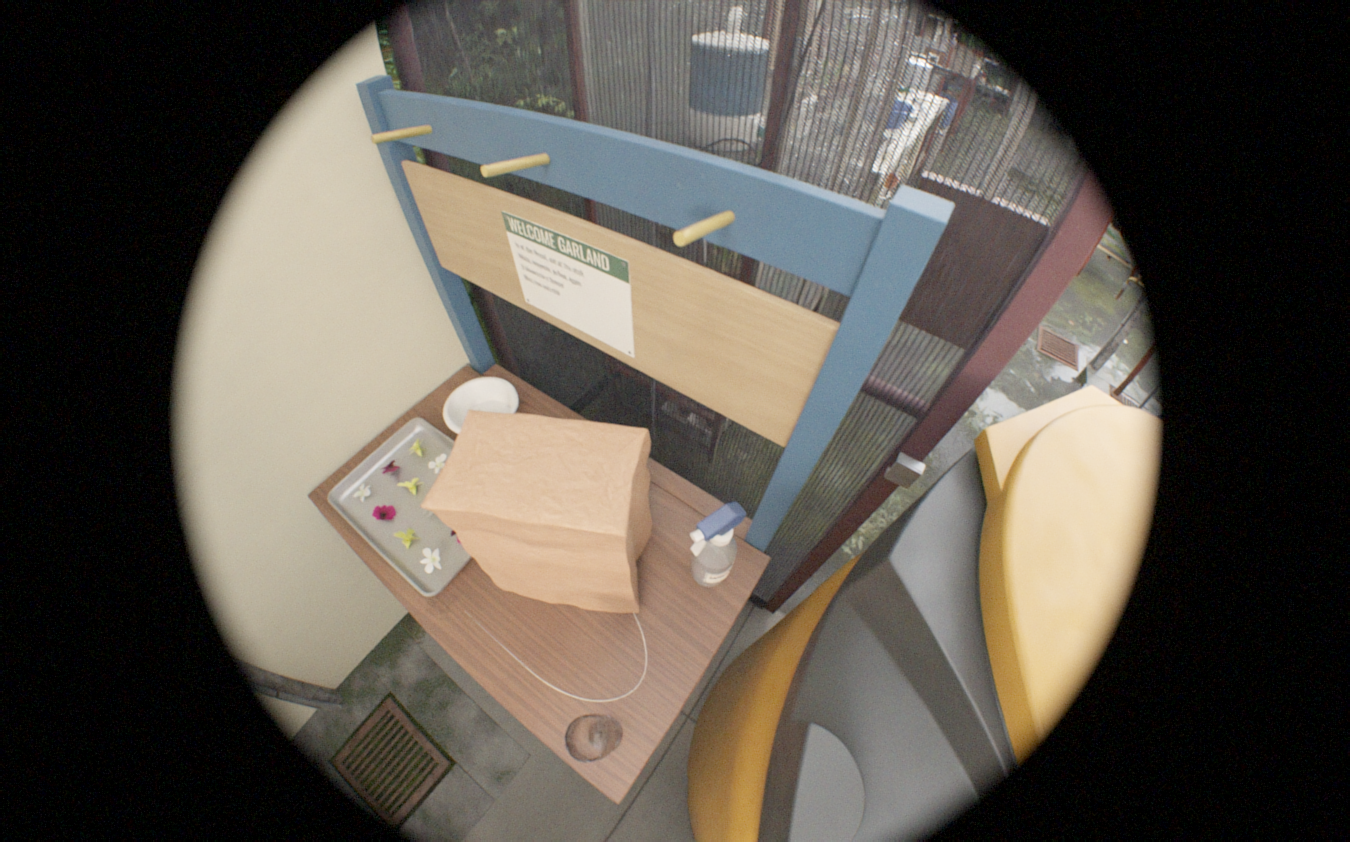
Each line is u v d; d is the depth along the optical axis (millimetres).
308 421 836
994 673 285
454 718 1228
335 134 625
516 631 739
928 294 454
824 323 431
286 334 721
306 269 700
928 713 335
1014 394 2088
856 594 418
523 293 736
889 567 356
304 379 790
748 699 612
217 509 720
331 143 628
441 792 1097
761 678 598
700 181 402
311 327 758
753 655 835
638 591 788
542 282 676
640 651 726
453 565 804
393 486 902
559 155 478
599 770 615
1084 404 422
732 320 500
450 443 948
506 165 447
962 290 469
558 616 757
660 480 928
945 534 367
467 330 998
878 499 747
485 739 1199
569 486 518
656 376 669
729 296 478
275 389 746
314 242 690
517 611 760
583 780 1148
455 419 976
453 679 1300
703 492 912
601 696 681
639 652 725
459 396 1000
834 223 355
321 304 755
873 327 386
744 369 543
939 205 309
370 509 867
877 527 1648
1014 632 275
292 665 1045
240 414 703
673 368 629
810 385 496
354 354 863
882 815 293
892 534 401
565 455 545
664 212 451
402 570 773
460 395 1001
